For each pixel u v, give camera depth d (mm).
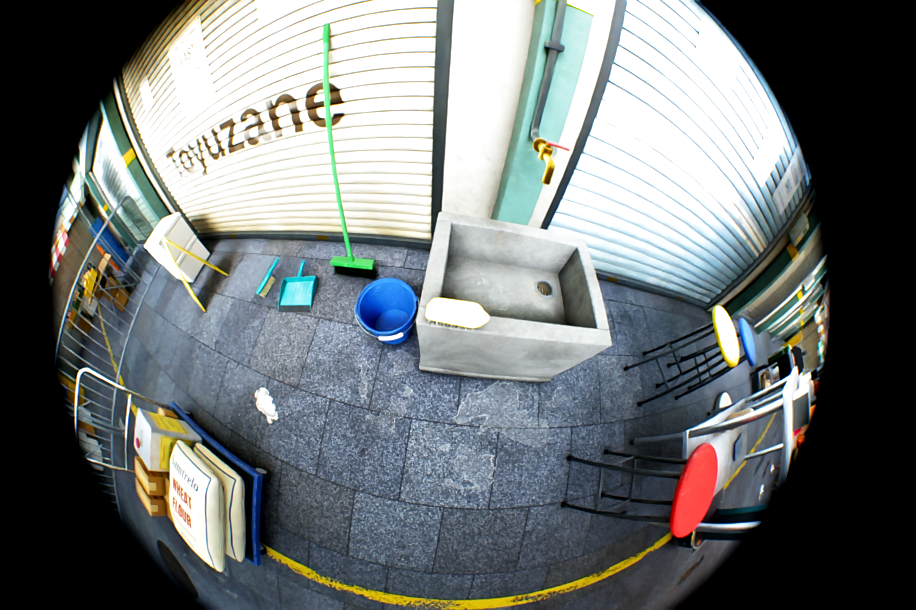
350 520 631
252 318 1106
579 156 714
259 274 1276
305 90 585
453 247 904
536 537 590
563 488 720
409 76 575
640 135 532
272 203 1168
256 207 1204
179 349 911
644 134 518
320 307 1172
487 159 813
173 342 925
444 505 708
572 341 574
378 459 807
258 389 900
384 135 812
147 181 620
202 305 1118
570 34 240
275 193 1096
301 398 913
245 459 686
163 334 934
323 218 1292
